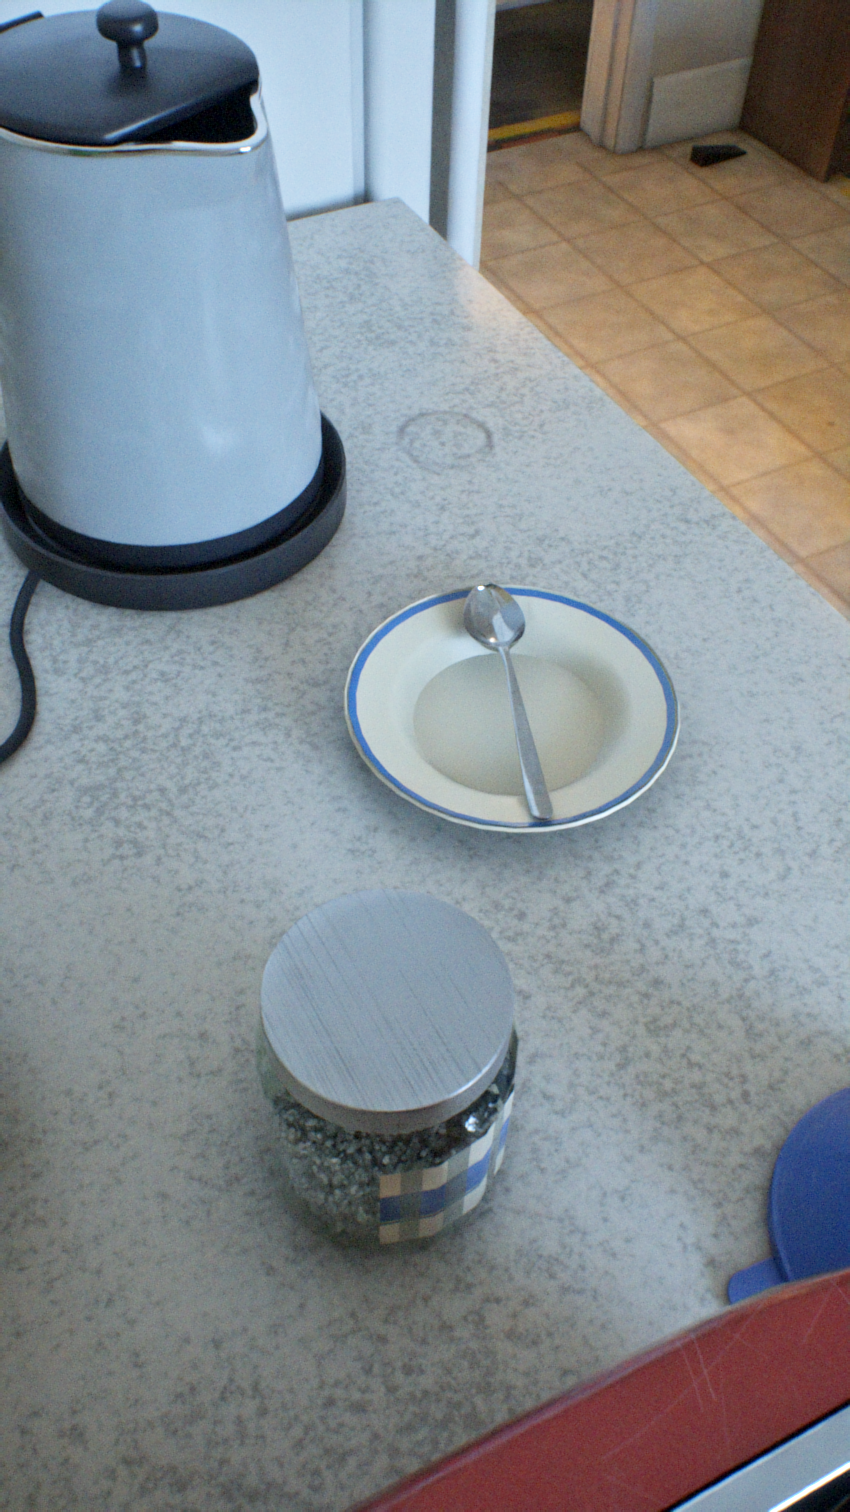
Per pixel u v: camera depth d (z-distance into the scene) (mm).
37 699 605
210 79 530
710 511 708
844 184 2874
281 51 841
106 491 608
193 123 613
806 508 2143
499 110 3069
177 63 531
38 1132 469
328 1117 380
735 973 520
